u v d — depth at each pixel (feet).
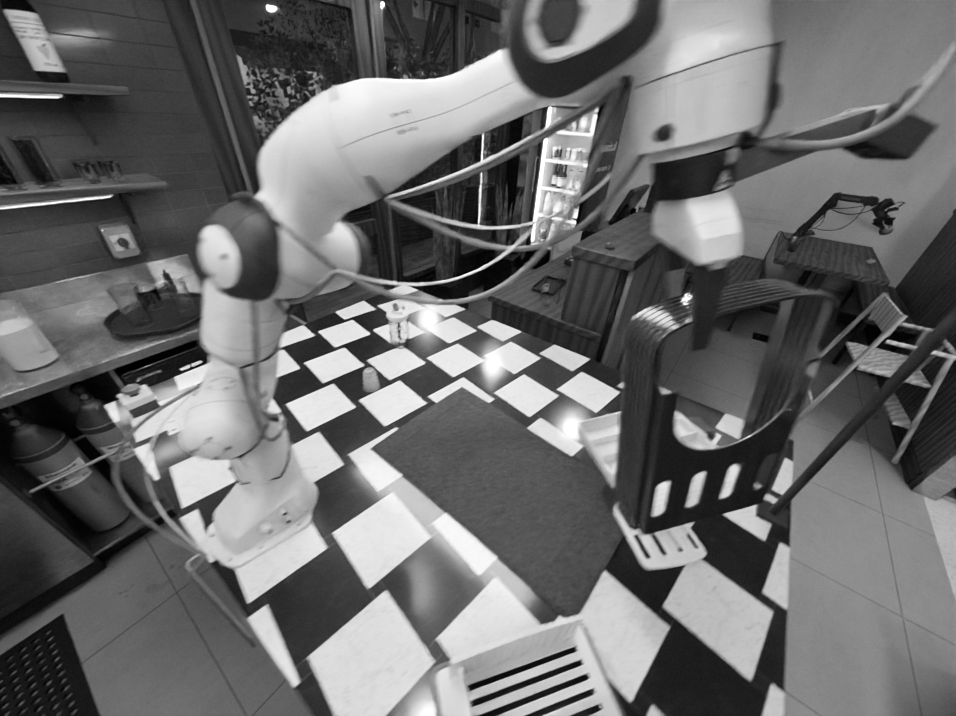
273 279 1.343
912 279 10.153
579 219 12.456
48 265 4.706
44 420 5.221
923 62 8.938
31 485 4.389
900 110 0.812
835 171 10.630
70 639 4.301
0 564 3.955
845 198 9.669
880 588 5.170
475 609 2.229
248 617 2.146
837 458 7.146
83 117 4.410
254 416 1.912
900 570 5.392
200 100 5.254
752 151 0.922
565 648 2.010
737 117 0.812
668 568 2.479
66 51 4.184
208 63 5.159
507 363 4.384
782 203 11.636
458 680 1.883
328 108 1.117
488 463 3.128
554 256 9.684
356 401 3.721
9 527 3.896
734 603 2.318
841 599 5.029
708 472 1.450
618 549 2.573
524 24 0.828
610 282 4.505
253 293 1.341
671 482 1.438
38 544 4.154
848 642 4.614
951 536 5.877
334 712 1.829
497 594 2.303
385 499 2.819
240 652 4.276
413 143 1.229
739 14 0.736
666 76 0.841
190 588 4.804
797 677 4.302
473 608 2.233
